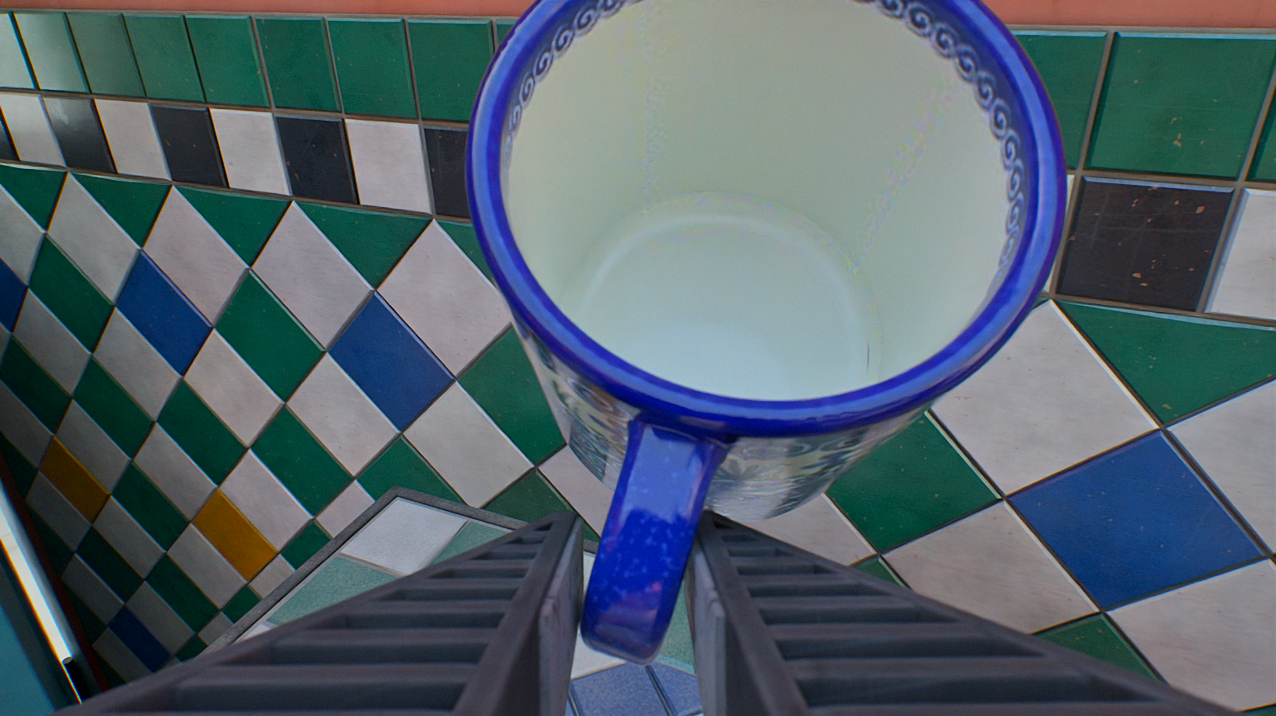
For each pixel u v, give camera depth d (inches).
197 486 25.69
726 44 5.83
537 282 4.20
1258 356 11.84
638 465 4.16
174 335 22.63
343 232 18.28
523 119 4.95
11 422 29.02
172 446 25.28
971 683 2.42
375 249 18.10
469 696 2.27
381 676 2.46
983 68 4.74
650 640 4.15
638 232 7.86
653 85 6.07
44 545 33.08
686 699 13.20
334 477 22.48
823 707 2.19
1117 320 12.42
